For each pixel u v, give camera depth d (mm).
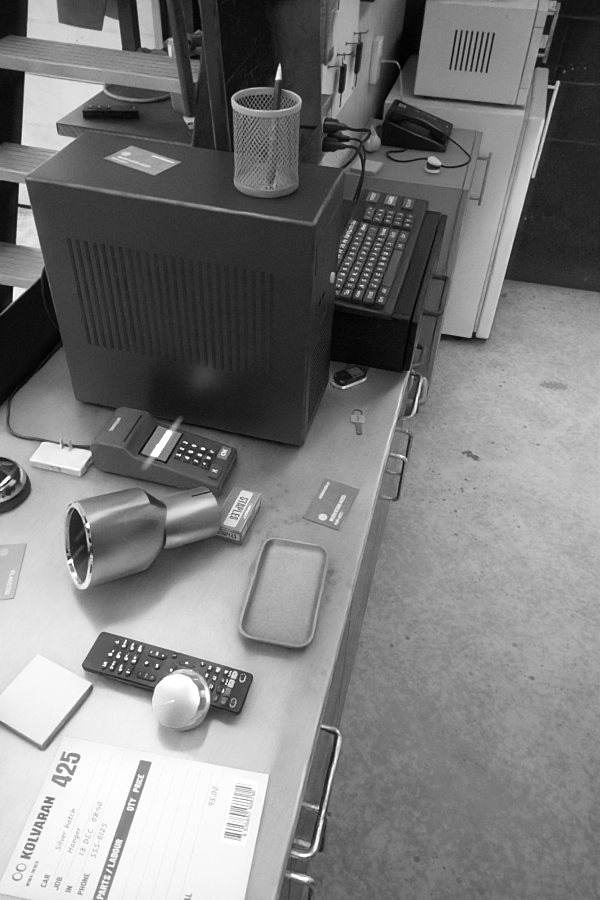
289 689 819
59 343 1294
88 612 886
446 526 2216
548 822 1609
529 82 2337
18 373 1199
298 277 913
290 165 897
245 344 1001
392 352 1238
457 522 2230
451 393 2701
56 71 1814
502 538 2189
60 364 1249
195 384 1073
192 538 923
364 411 1181
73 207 936
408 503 2282
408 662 1874
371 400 1203
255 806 727
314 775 1112
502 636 1941
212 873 684
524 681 1848
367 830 1582
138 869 686
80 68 1793
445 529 2207
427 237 1403
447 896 1499
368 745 1714
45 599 898
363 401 1201
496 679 1849
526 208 3105
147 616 883
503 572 2096
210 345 1018
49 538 969
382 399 1206
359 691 1811
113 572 866
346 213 1470
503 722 1768
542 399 2687
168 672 808
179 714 757
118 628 870
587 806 1636
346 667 1457
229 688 798
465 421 2584
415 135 2244
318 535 984
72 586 913
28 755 760
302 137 1374
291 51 1235
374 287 1219
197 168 967
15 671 828
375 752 1703
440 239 1407
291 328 964
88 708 798
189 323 1004
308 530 990
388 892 1500
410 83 2571
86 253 975
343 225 1432
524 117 2421
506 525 2228
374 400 1203
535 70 2726
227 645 857
